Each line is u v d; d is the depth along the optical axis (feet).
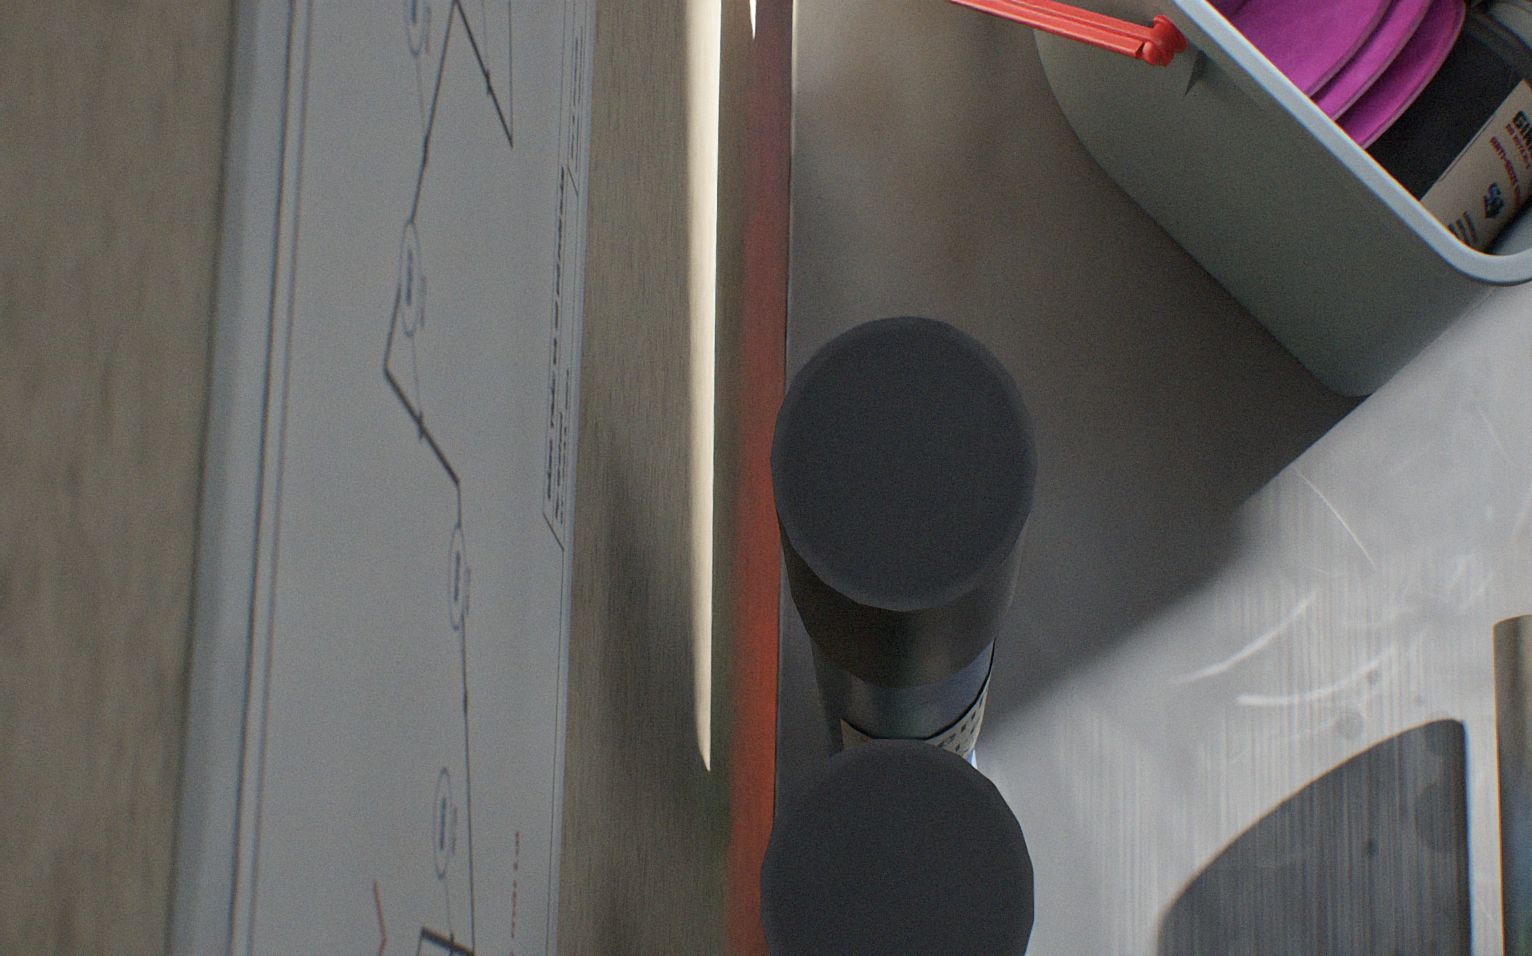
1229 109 3.502
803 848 2.164
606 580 2.280
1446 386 4.069
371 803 1.215
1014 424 2.230
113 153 0.854
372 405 1.204
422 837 1.345
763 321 4.677
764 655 4.876
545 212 1.764
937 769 2.172
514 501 1.644
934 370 2.243
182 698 0.945
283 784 1.041
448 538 1.409
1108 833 3.950
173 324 0.926
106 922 0.859
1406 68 3.740
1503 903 3.737
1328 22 3.819
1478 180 3.823
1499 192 3.848
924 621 2.254
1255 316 4.088
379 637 1.228
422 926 1.349
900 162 4.184
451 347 1.409
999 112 4.194
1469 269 3.214
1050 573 4.036
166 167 0.915
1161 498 4.053
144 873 0.901
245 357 0.977
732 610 3.952
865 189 4.177
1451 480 4.038
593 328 2.159
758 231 4.482
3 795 0.758
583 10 1.951
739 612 4.120
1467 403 4.062
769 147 4.789
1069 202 4.158
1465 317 4.090
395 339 1.255
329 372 1.113
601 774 2.264
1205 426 4.073
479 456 1.507
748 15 4.124
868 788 2.172
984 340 4.117
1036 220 4.154
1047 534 4.049
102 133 0.842
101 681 0.849
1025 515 2.213
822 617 2.378
